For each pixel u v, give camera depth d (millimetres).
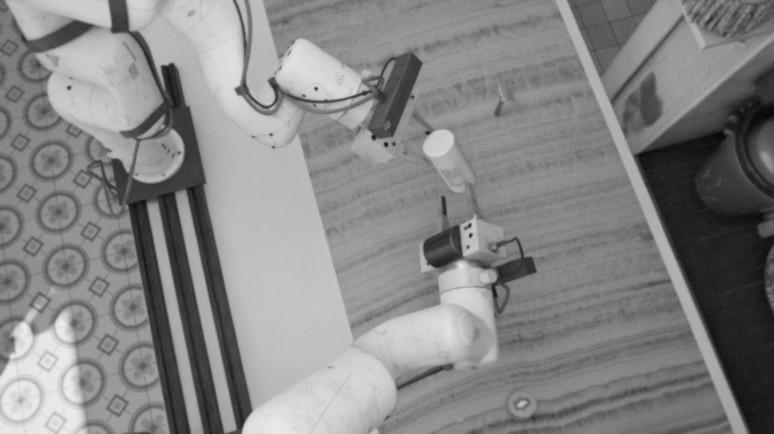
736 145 1315
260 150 1218
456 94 1257
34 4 641
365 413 565
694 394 1103
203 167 1207
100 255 1952
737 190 1381
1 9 2188
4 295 1913
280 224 1178
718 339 1464
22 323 1891
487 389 1100
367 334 750
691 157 1592
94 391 1840
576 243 1175
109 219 1984
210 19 718
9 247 1955
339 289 1146
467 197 851
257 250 1164
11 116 2077
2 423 1811
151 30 1288
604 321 1136
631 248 1174
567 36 1297
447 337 686
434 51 1283
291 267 1156
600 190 1205
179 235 1140
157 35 1285
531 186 1205
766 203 1317
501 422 1085
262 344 1117
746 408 1424
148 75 852
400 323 747
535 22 1305
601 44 2184
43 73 2122
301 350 1115
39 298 1912
